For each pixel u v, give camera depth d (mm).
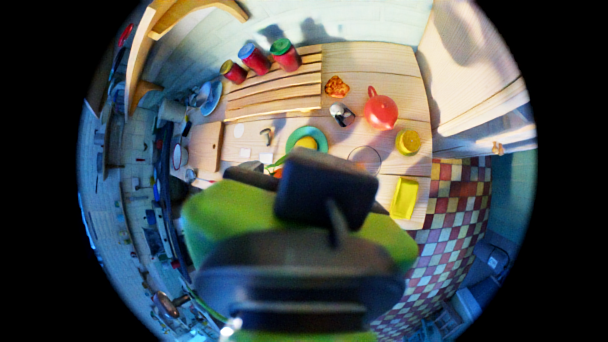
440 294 612
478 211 627
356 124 356
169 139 751
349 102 363
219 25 261
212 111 560
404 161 311
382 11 202
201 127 552
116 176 422
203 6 114
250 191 52
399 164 316
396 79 317
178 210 981
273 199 52
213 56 421
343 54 370
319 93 364
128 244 384
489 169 591
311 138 372
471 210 679
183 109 672
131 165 622
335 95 365
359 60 354
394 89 321
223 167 508
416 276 826
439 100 252
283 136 423
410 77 302
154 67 310
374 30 289
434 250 806
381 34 296
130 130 576
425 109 289
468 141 260
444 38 130
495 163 502
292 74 395
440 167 868
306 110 391
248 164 106
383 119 280
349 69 364
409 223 295
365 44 346
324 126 384
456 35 83
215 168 497
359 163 350
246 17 247
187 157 619
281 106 399
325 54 390
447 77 187
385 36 299
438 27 126
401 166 314
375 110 284
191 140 584
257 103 437
